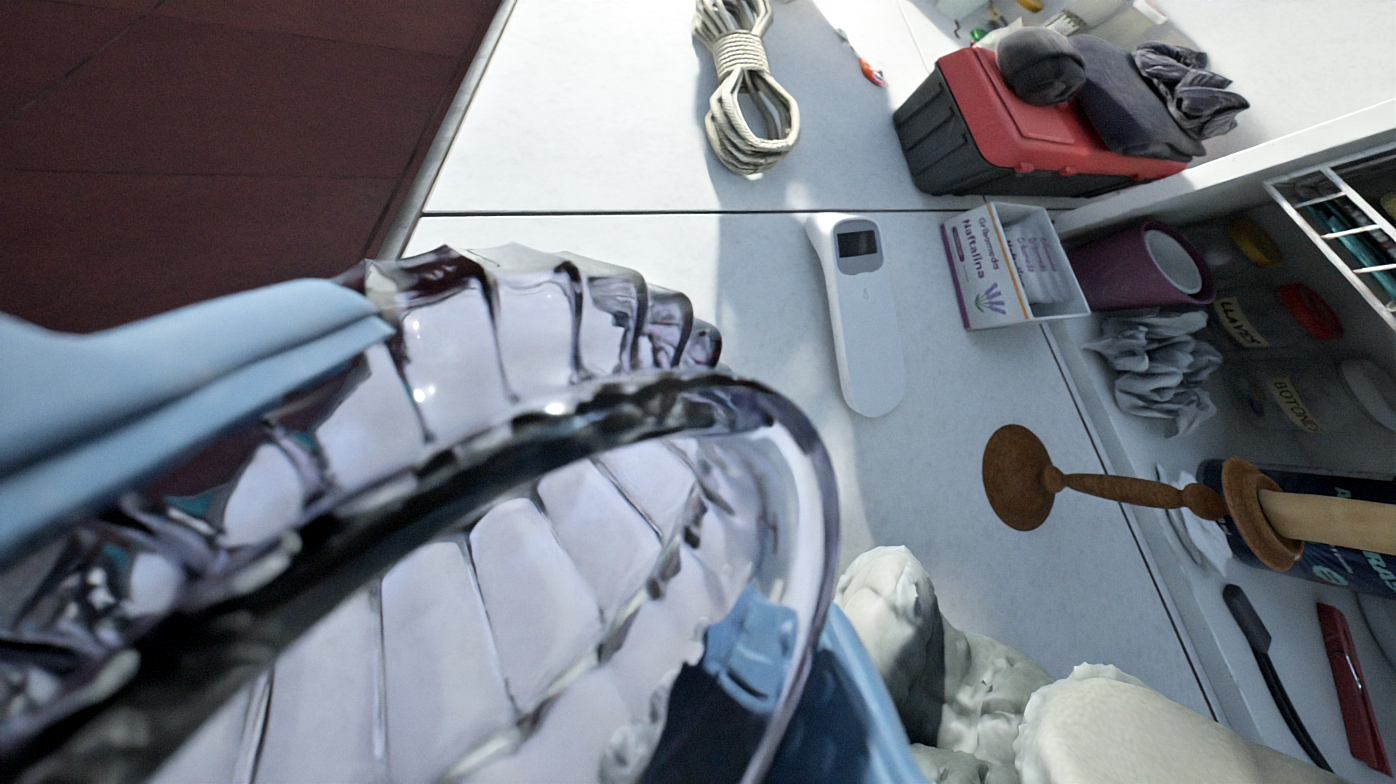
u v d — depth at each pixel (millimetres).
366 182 864
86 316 615
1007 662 161
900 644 146
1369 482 254
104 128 737
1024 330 342
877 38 526
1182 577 260
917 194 381
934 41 602
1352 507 156
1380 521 149
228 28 913
